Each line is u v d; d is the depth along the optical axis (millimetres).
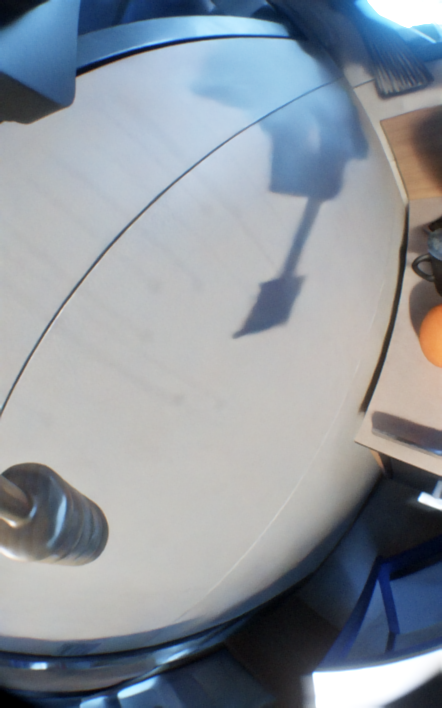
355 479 382
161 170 90
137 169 84
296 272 150
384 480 678
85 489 90
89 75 57
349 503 432
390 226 291
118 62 61
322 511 299
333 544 545
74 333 82
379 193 257
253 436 149
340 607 407
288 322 151
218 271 115
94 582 93
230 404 132
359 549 554
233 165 110
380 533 544
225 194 110
